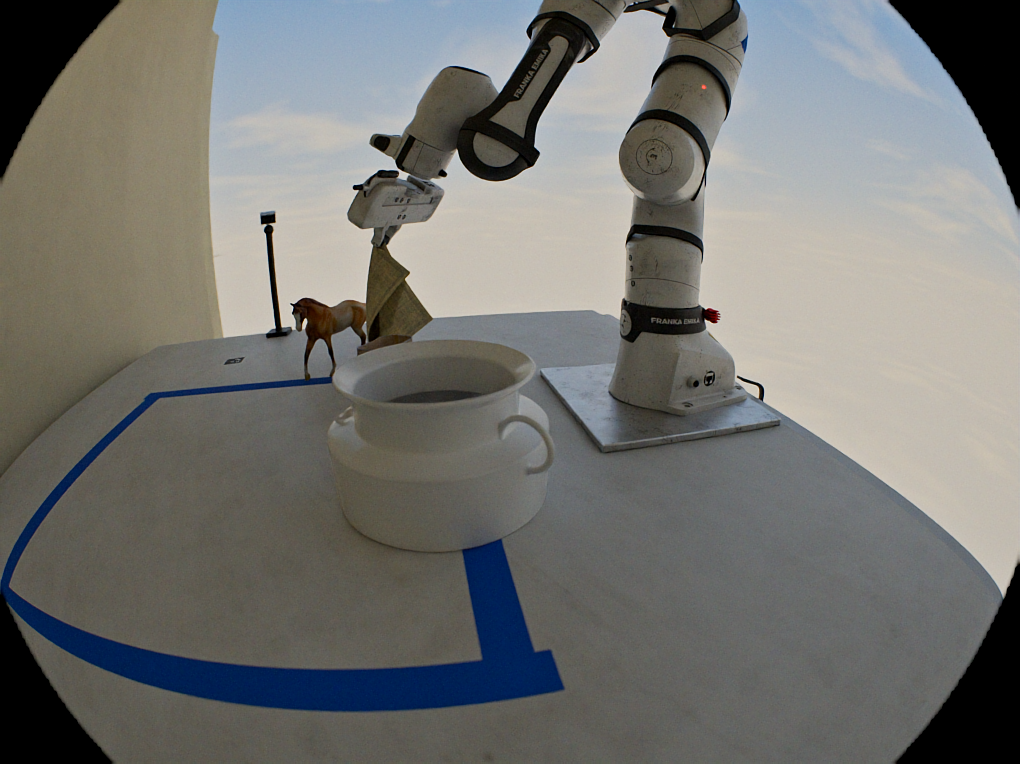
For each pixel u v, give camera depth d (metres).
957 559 0.267
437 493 0.362
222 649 0.258
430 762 0.200
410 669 0.267
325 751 0.197
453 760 0.202
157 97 0.953
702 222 0.606
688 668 0.256
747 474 0.483
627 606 0.319
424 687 0.253
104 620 0.243
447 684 0.256
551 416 0.647
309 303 0.740
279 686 0.238
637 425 0.588
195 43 1.084
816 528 0.376
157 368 0.902
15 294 0.476
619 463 0.522
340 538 0.398
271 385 0.778
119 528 0.364
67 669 0.164
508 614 0.317
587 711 0.234
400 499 0.365
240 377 0.824
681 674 0.252
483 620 0.312
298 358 0.931
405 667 0.268
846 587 0.294
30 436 0.540
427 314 0.754
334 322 0.795
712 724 0.210
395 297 0.738
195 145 1.333
